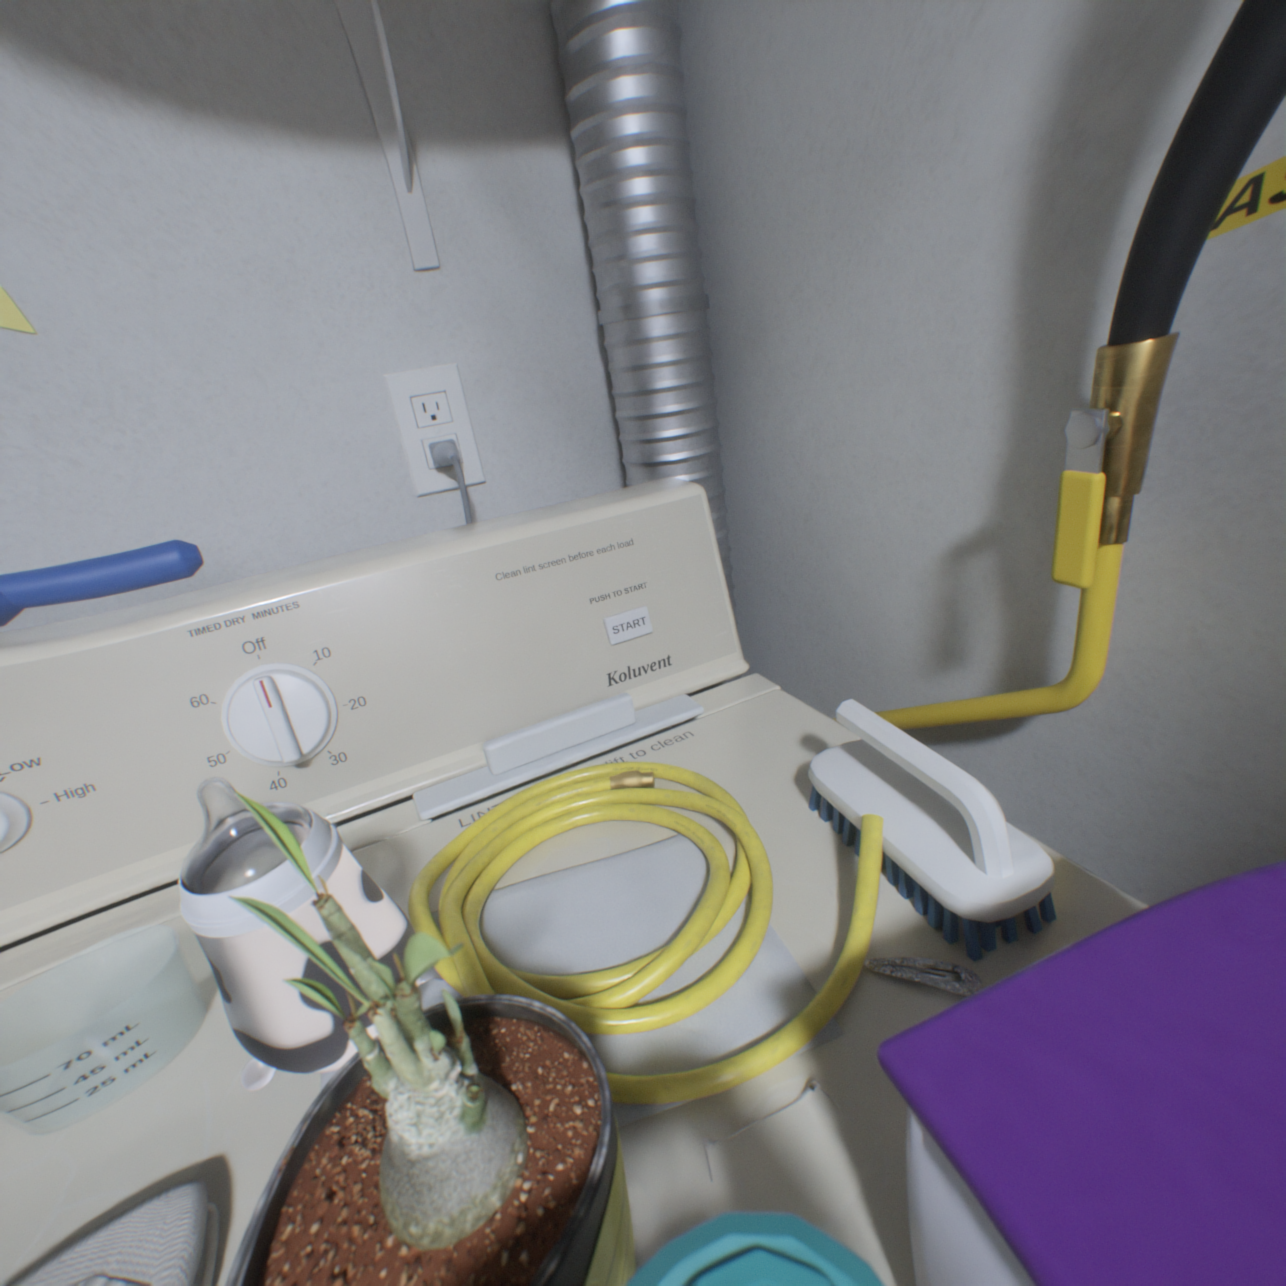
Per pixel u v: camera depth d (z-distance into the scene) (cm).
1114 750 42.8
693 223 60.2
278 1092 30.3
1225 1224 13.8
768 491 68.2
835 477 58.8
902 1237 22.6
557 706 55.0
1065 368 38.1
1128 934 18.5
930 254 43.5
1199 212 29.4
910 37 41.5
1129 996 17.0
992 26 38.0
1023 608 45.9
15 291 51.7
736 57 53.7
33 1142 31.7
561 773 50.8
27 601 42.8
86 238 52.0
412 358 63.0
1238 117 28.6
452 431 66.2
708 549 59.0
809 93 48.3
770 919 35.5
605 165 56.4
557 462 72.2
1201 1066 15.7
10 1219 29.6
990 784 53.6
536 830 43.2
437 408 65.4
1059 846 49.1
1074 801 46.8
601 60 53.5
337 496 64.1
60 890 43.5
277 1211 17.8
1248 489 32.7
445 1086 15.6
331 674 48.3
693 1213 23.7
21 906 43.0
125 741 43.7
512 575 52.6
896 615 57.3
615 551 55.6
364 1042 16.1
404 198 58.2
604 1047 30.1
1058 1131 14.6
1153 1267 13.3
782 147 51.9
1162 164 30.0
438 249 60.9
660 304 60.3
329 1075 30.5
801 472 62.7
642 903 37.7
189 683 44.9
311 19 53.8
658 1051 29.6
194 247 53.9
